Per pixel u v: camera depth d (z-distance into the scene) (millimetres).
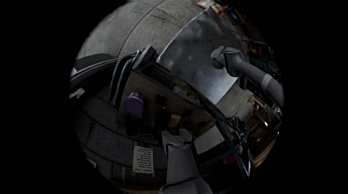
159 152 478
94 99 351
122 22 462
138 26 618
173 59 267
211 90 388
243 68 146
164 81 760
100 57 513
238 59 159
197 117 518
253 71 109
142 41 793
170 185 61
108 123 358
